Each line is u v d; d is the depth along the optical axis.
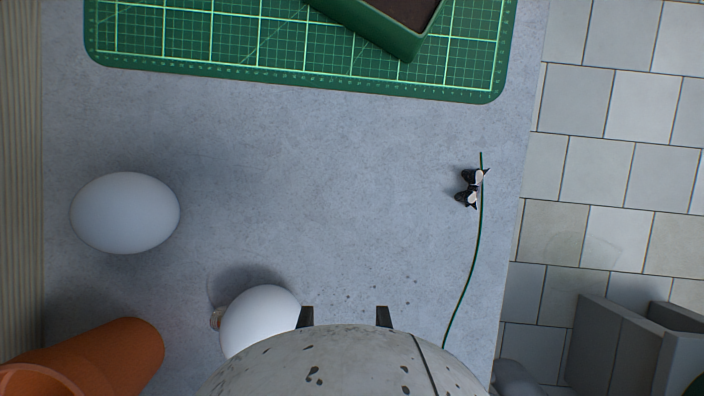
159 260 0.293
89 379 0.214
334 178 0.283
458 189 0.284
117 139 0.281
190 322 0.300
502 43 0.267
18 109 0.261
